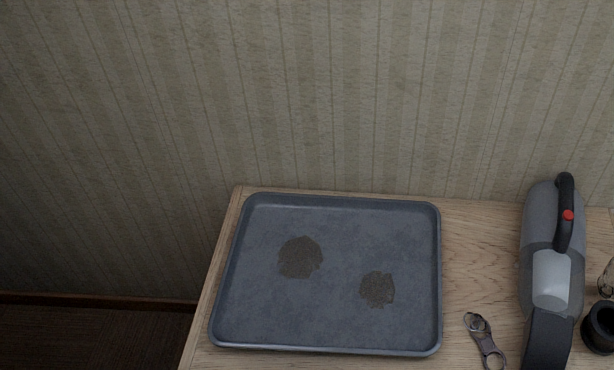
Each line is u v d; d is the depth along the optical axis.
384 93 0.815
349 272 0.873
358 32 0.735
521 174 0.946
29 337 1.268
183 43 0.754
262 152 0.917
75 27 0.738
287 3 0.704
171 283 1.255
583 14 0.708
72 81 0.809
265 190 0.975
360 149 0.907
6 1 0.710
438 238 0.906
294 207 0.950
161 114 0.856
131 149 0.918
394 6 0.705
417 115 0.847
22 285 1.276
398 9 0.708
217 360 0.768
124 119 0.866
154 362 1.250
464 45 0.748
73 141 0.906
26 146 0.917
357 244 0.909
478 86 0.801
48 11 0.720
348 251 0.899
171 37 0.747
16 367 1.221
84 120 0.869
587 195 0.986
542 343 0.760
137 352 1.262
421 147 0.901
